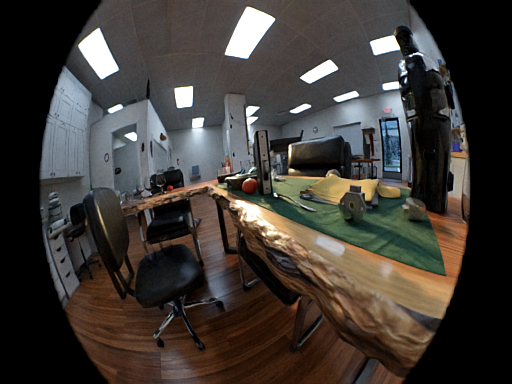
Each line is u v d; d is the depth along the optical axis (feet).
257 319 2.188
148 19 1.732
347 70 7.542
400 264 0.179
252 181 1.477
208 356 1.314
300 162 2.878
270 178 1.370
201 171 21.377
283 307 2.385
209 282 3.353
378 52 3.606
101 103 3.643
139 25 1.645
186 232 3.758
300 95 14.179
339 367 0.712
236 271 3.809
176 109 12.149
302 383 0.728
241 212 1.035
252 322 2.125
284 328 1.877
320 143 2.367
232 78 9.802
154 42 3.279
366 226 0.451
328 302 0.277
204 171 21.648
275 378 0.932
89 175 3.436
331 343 1.225
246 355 1.411
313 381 0.693
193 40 4.635
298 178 2.161
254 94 13.502
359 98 12.032
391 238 0.296
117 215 1.381
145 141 6.287
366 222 0.479
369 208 0.588
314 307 2.148
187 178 20.209
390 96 7.517
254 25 4.584
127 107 5.034
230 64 7.884
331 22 3.465
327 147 2.215
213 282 3.360
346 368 0.618
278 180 2.143
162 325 1.431
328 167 2.288
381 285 0.178
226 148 21.164
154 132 8.062
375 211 0.537
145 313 1.749
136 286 1.159
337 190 0.925
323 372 0.774
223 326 2.028
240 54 6.964
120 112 4.753
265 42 6.038
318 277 0.347
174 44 4.259
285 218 0.768
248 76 9.899
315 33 4.738
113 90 3.872
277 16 3.948
